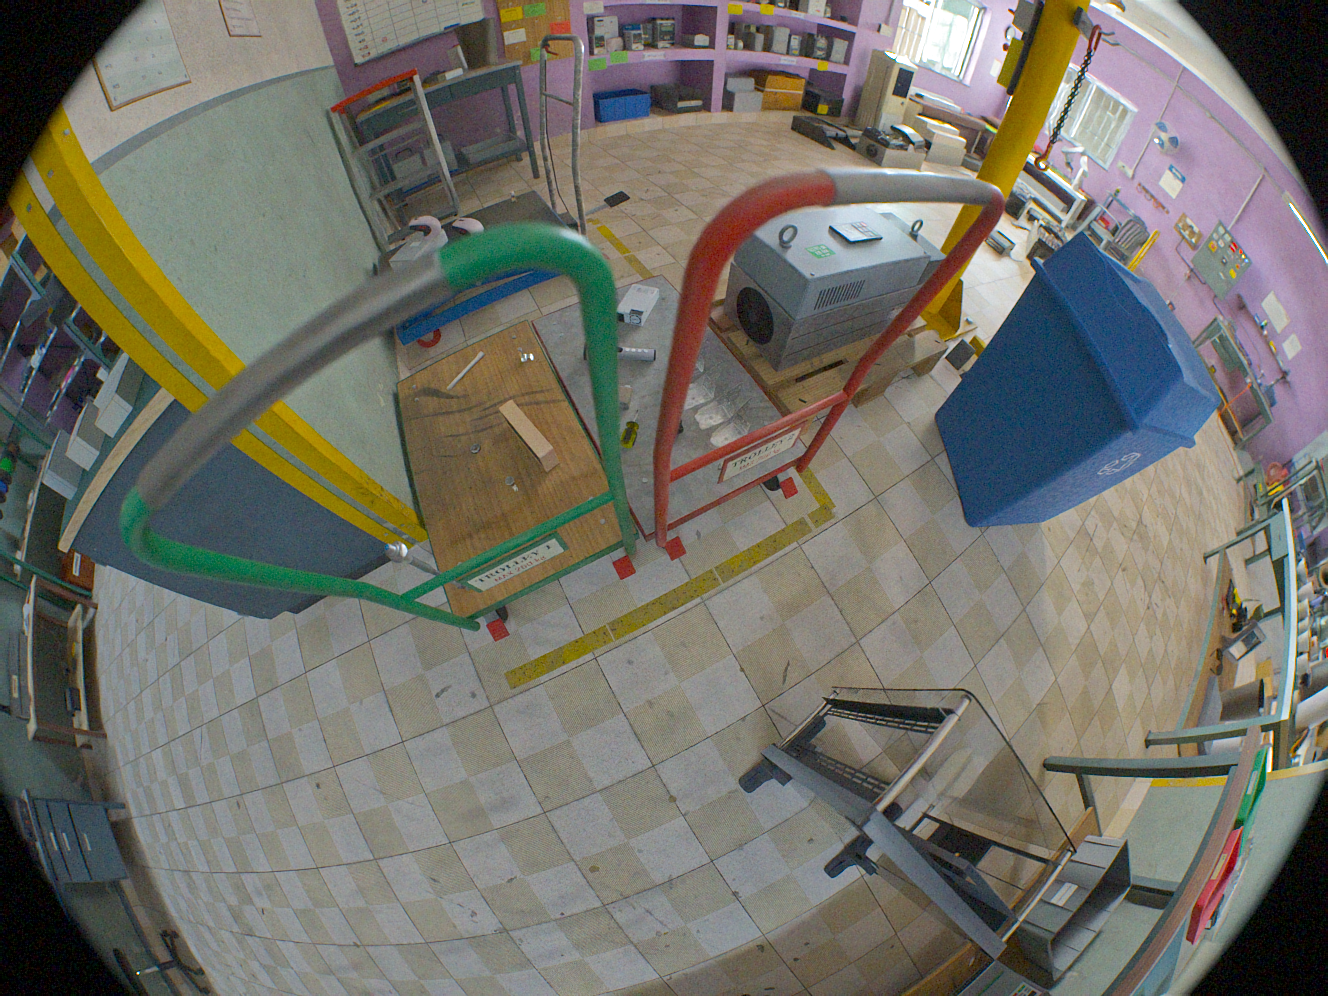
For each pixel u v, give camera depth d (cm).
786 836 78.1
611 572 105.1
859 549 107.1
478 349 111.5
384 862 70.0
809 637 98.2
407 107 116.4
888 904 66.2
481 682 93.4
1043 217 180.0
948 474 116.5
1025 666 90.9
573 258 18.7
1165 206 125.4
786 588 103.3
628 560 96.1
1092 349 51.6
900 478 115.7
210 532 51.8
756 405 102.8
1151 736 67.4
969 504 107.2
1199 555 99.1
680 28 180.2
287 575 31.4
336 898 60.8
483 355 109.4
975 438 102.3
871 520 110.4
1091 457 58.9
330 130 85.3
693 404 102.6
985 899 31.8
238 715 81.2
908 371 133.1
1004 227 205.8
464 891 69.5
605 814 81.3
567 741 88.5
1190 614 87.2
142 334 19.4
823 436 83.7
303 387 55.1
